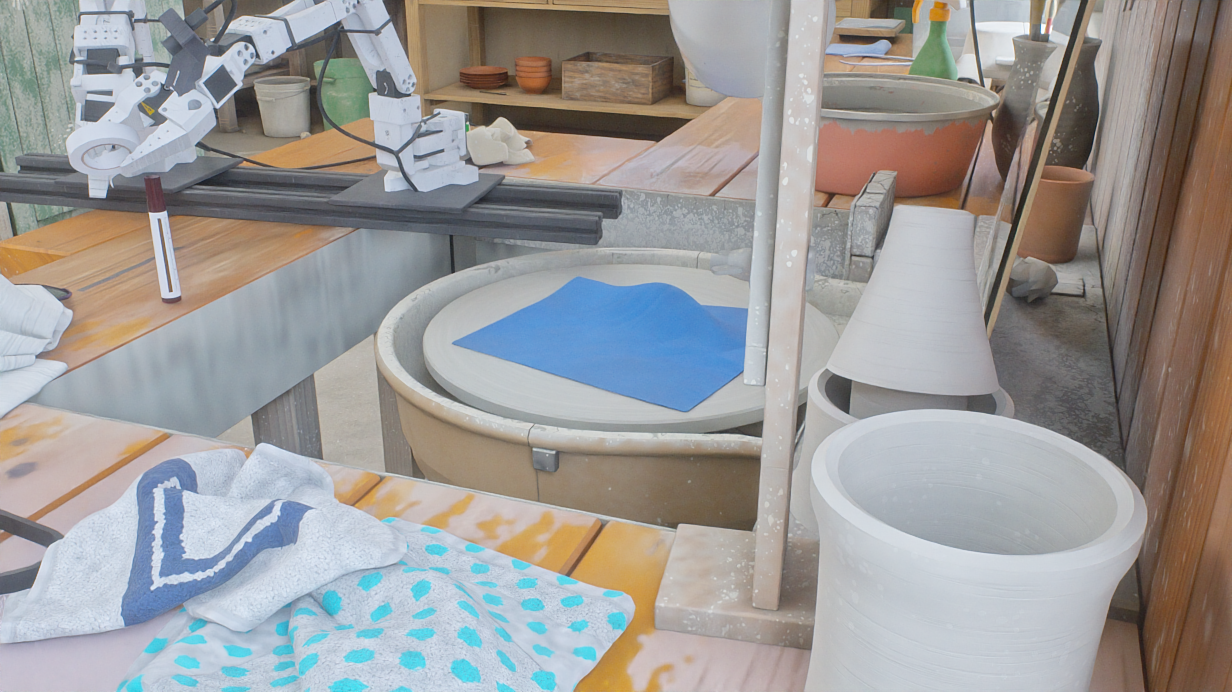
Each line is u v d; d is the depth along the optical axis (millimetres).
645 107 4538
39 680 550
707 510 886
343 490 724
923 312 616
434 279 1457
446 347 1026
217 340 1063
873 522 409
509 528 682
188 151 1404
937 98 1570
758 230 519
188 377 1031
